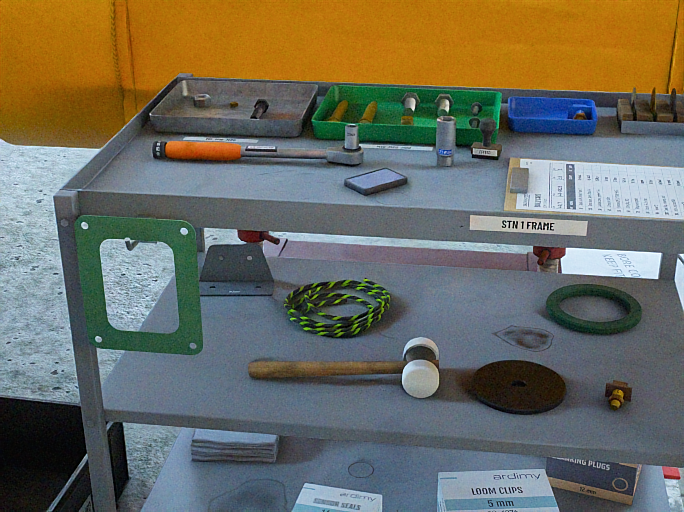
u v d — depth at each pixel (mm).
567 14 2191
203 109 1986
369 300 2054
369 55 2288
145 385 1785
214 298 2065
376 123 1907
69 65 2385
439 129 1697
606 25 2189
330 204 1509
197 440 2171
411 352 1781
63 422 2391
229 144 1737
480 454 2190
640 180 1648
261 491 2085
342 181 1664
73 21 2342
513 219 1477
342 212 1511
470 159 1749
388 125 1804
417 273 2158
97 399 1687
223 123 1846
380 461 2171
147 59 2365
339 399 1743
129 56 2360
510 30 2222
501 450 1645
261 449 2168
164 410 1717
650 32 2182
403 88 1996
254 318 1992
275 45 2309
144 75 2382
